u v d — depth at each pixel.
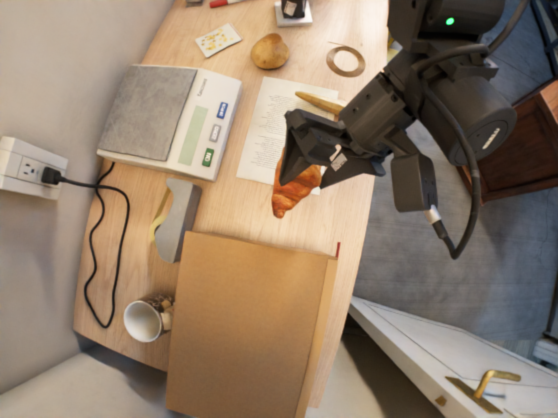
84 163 0.447
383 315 0.992
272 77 0.520
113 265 0.479
